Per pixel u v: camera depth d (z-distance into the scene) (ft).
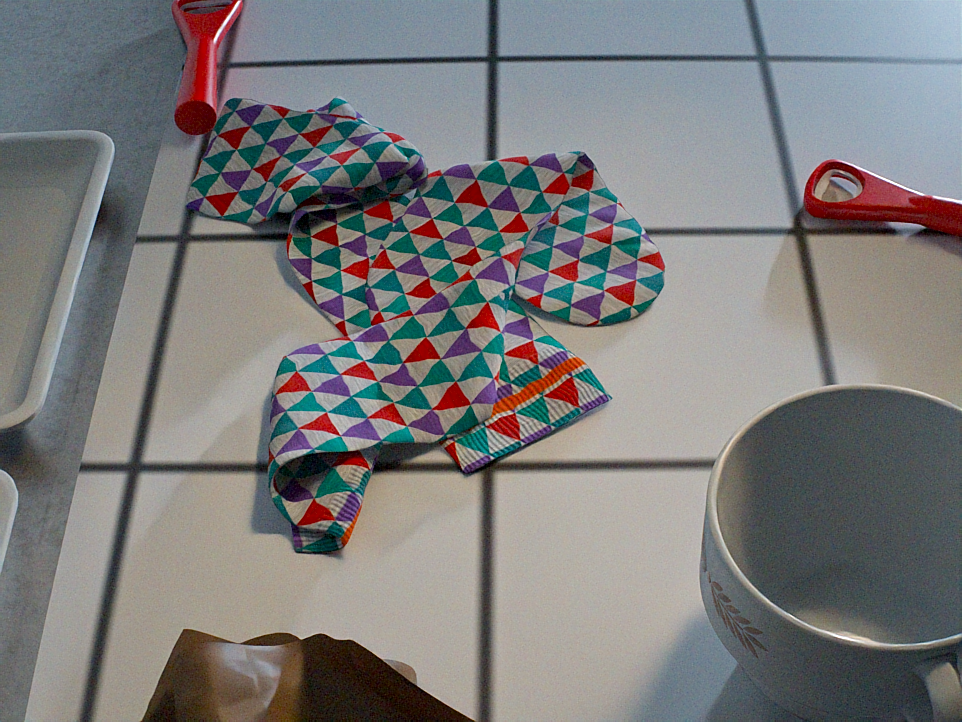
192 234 2.559
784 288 2.425
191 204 2.591
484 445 2.205
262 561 2.083
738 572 1.708
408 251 2.489
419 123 2.749
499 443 2.208
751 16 2.967
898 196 2.513
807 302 2.402
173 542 2.109
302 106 2.797
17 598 2.056
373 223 2.551
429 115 2.765
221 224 2.574
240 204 2.594
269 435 2.199
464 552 2.085
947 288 2.415
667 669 1.943
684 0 3.010
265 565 2.078
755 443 1.883
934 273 2.441
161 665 1.967
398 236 2.516
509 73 2.849
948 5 2.992
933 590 1.960
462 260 2.469
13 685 1.957
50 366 2.266
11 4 3.113
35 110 2.841
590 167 2.621
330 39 2.947
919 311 2.381
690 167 2.642
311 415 2.190
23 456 2.238
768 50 2.884
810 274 2.446
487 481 2.171
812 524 2.002
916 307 2.387
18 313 2.433
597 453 2.200
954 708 1.609
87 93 2.871
